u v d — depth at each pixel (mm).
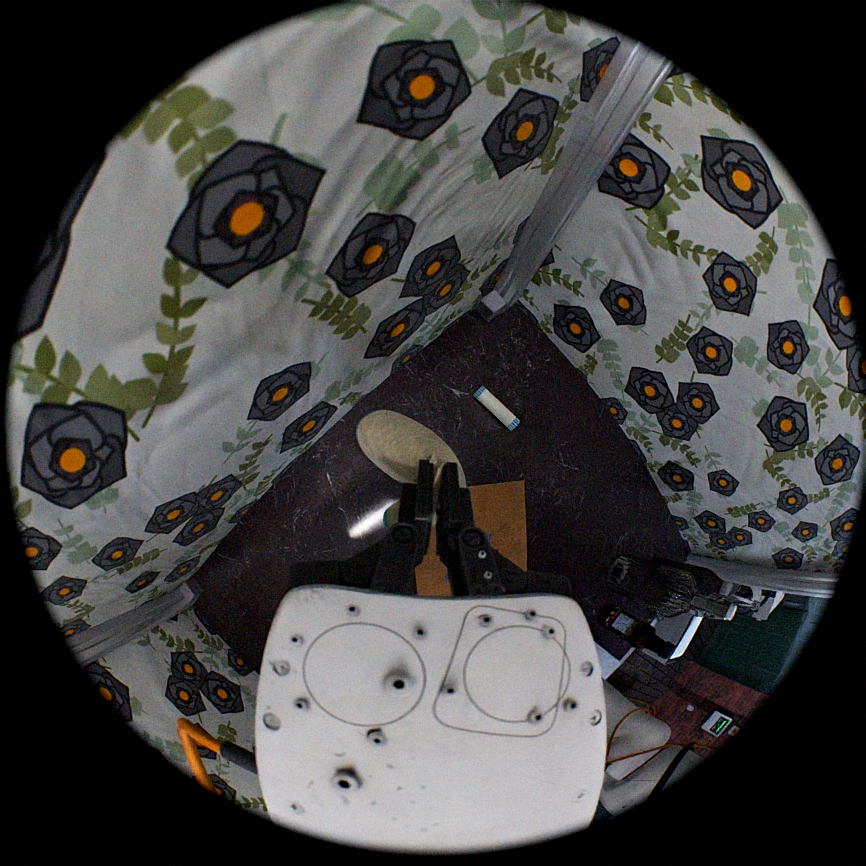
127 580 111
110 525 78
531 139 118
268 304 126
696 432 288
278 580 346
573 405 453
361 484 392
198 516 219
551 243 292
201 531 248
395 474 232
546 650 50
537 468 426
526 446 430
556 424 443
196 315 86
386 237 154
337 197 96
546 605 65
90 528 53
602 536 420
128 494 94
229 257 79
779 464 134
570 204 203
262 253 94
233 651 290
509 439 428
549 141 127
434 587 375
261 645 310
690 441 309
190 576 301
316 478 385
